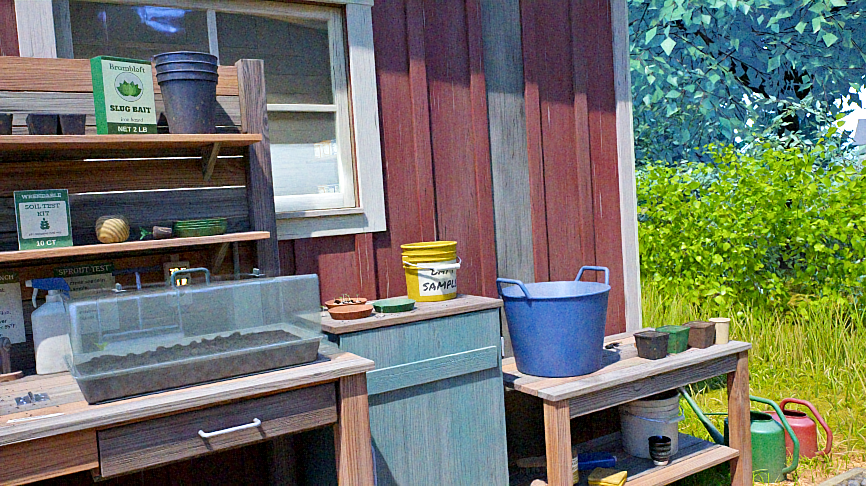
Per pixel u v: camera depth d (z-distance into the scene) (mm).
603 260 3097
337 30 2442
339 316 2093
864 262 5065
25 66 1856
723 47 8762
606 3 3076
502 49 2782
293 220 2320
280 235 2298
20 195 1758
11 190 1845
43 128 1747
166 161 2047
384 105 2511
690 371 2599
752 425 2944
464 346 2229
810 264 5777
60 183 1904
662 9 7711
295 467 2225
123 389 1491
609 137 3102
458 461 2226
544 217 2891
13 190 1847
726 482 2881
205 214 2108
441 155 2642
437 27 2621
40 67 1874
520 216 2847
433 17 2611
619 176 3129
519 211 2844
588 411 2330
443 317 2186
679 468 2629
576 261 3013
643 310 5382
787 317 5734
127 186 1993
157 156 2033
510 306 2476
